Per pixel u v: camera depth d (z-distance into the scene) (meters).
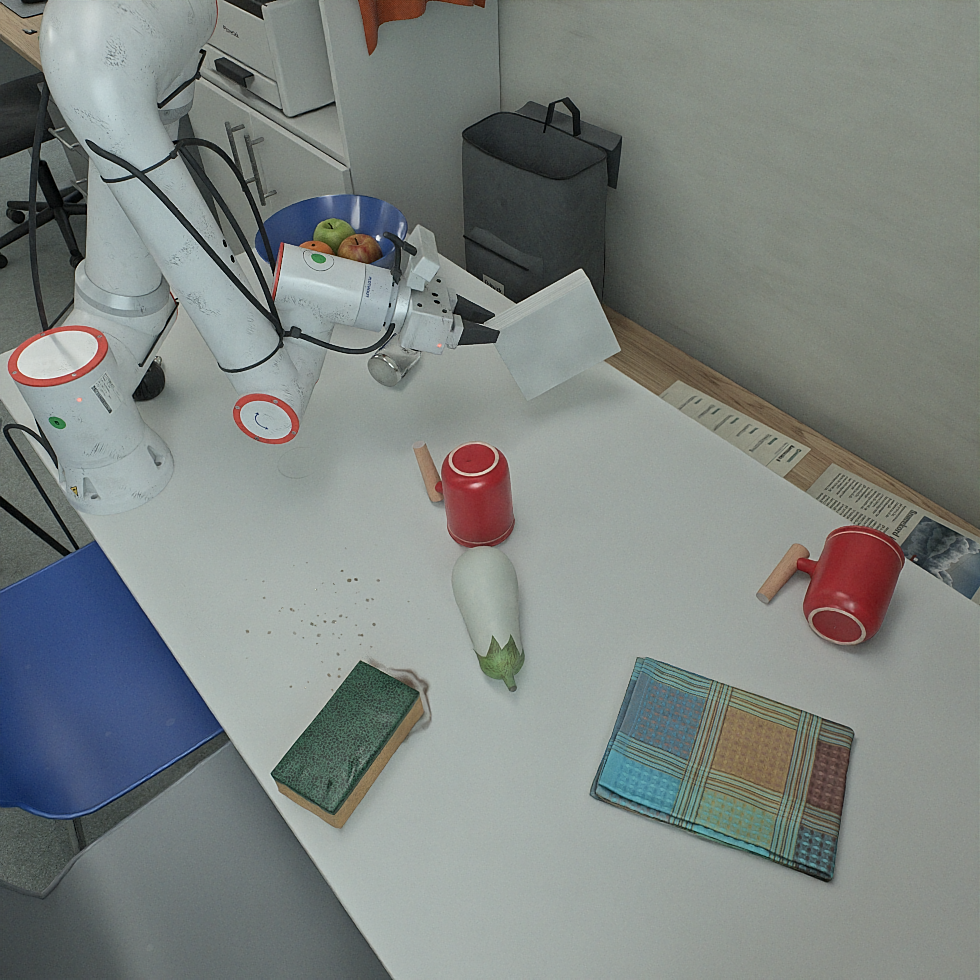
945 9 1.110
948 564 1.372
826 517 1.090
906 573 1.025
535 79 1.767
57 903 1.030
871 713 0.903
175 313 1.210
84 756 1.198
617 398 1.260
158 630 1.010
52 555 2.050
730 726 0.885
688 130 1.527
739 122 1.437
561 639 0.980
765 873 0.797
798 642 0.966
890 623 0.978
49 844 1.575
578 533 1.087
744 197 1.505
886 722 0.896
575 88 1.691
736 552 1.056
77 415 1.034
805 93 1.319
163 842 1.106
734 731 0.881
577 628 0.989
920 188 1.253
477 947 0.763
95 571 1.415
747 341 1.669
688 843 0.819
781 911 0.774
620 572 1.042
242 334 0.944
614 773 0.850
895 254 1.335
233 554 1.084
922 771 0.858
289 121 1.882
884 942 0.754
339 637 0.993
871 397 1.505
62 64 0.753
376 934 0.774
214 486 1.167
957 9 1.100
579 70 1.659
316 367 1.077
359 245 1.434
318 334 1.062
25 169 3.442
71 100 0.764
